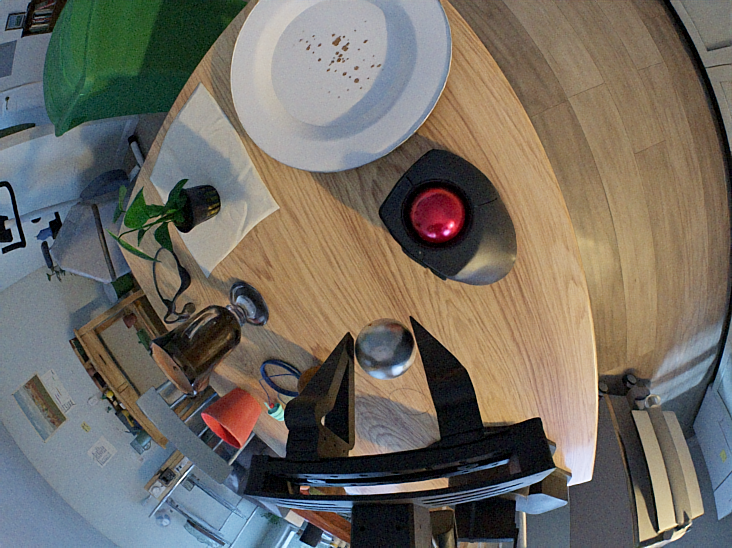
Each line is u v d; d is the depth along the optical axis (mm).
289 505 113
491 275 205
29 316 1237
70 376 1463
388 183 226
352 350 185
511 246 197
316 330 336
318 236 274
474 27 598
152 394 655
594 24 408
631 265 713
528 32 537
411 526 78
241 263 334
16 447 621
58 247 706
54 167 907
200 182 301
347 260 275
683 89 322
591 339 211
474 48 150
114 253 912
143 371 2156
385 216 206
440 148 198
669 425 516
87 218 742
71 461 1096
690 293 596
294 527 2312
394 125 187
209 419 464
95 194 1126
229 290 369
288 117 221
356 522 85
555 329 223
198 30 530
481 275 200
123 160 1493
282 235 290
